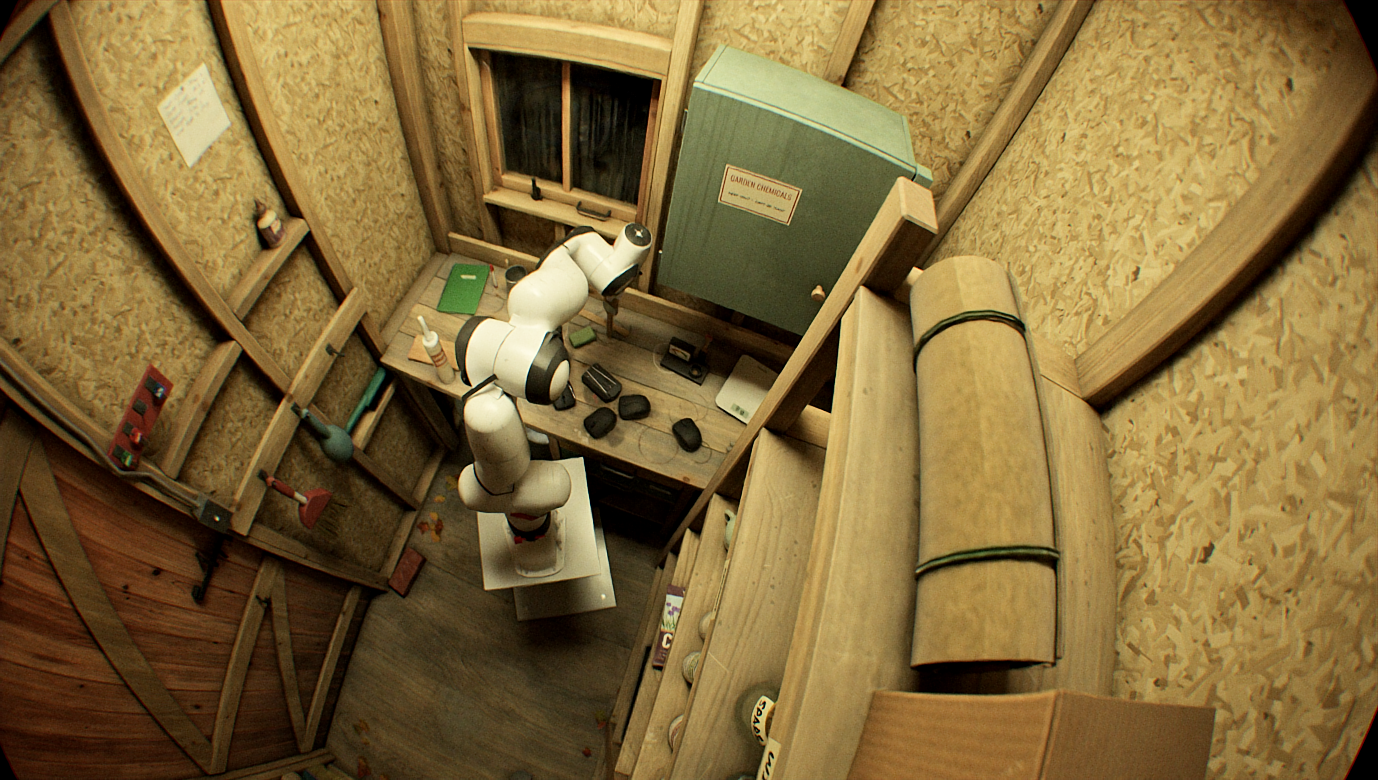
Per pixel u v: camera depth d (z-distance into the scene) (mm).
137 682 401
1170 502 279
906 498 328
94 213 280
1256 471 175
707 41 858
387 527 1756
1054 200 580
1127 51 361
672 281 1120
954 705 180
